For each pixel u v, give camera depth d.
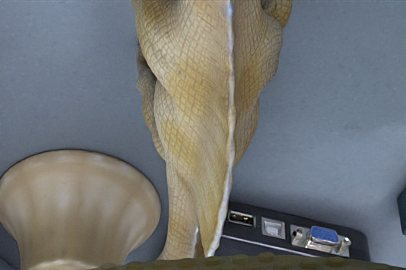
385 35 0.425
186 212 0.371
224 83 0.302
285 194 0.500
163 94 0.340
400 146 0.474
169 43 0.321
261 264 0.157
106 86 0.448
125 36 0.427
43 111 0.460
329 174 0.489
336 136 0.470
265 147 0.476
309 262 0.156
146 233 0.508
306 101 0.454
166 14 0.323
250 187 0.496
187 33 0.312
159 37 0.325
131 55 0.435
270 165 0.485
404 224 0.485
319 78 0.443
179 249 0.378
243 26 0.306
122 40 0.429
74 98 0.454
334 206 0.506
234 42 0.298
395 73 0.441
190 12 0.307
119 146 0.476
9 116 0.462
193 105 0.321
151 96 0.378
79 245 0.462
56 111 0.460
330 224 0.514
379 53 0.433
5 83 0.448
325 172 0.488
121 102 0.455
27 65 0.440
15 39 0.429
